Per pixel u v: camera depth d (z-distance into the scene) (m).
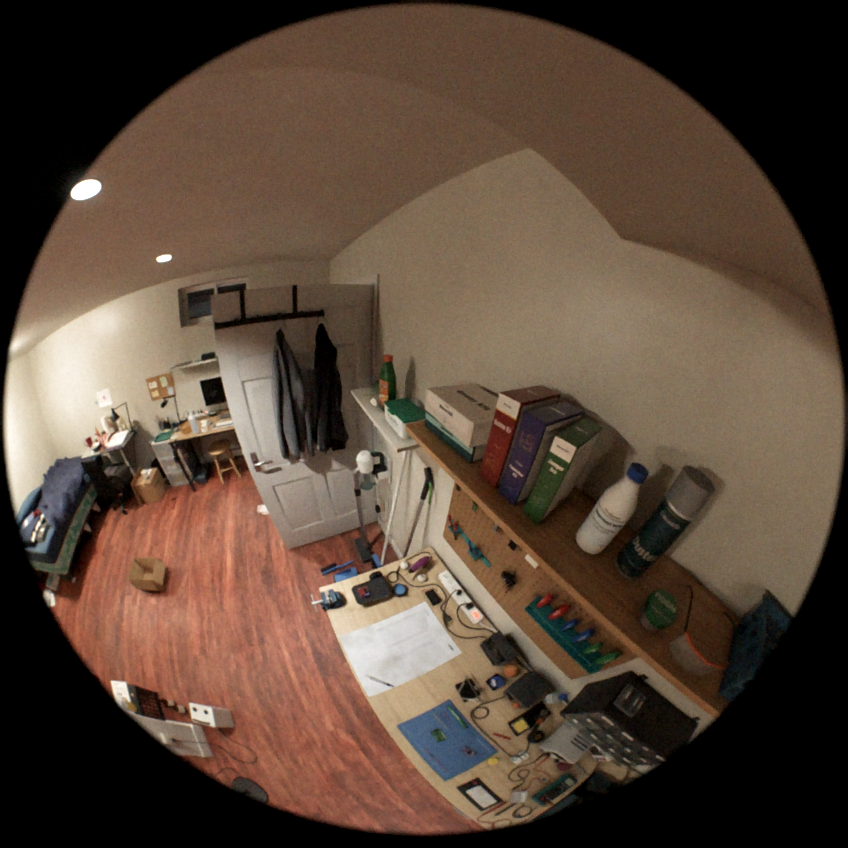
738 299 0.121
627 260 0.274
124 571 0.778
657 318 0.264
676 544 0.256
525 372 0.548
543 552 0.323
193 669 0.509
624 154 0.077
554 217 0.360
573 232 0.341
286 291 1.010
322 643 1.098
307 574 1.572
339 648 1.092
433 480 1.059
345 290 1.177
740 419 0.158
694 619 0.133
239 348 1.004
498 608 0.774
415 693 0.517
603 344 0.368
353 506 1.937
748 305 0.107
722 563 0.156
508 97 0.062
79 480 0.744
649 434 0.316
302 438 1.316
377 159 0.441
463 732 0.355
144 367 1.562
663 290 0.238
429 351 0.899
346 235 1.322
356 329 1.320
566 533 0.354
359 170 0.501
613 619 0.198
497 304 0.573
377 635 0.735
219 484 2.210
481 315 0.632
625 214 0.183
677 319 0.232
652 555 0.221
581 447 0.313
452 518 0.922
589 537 0.306
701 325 0.197
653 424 0.307
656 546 0.216
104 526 0.960
